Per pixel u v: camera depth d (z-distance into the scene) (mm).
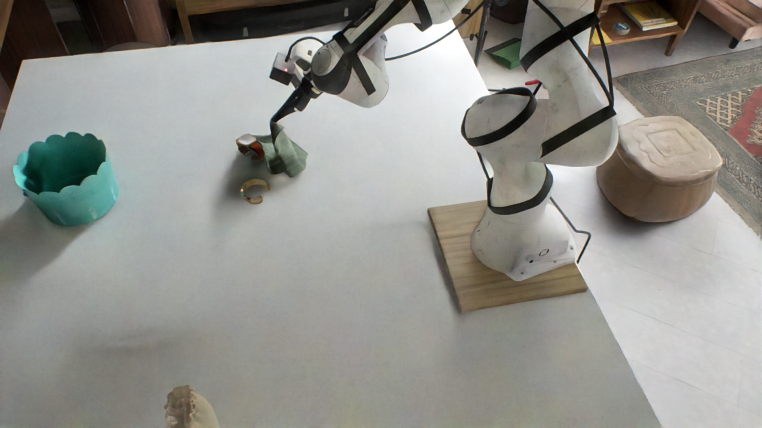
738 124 2899
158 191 1376
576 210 2530
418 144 1493
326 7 3342
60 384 1067
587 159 972
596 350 1125
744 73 3170
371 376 1084
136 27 3028
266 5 3186
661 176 2278
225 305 1178
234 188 1386
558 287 1197
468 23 3074
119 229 1301
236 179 1405
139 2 2954
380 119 1554
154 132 1508
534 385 1078
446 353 1116
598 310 1183
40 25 2755
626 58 3259
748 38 3025
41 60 1699
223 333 1138
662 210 2354
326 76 1113
